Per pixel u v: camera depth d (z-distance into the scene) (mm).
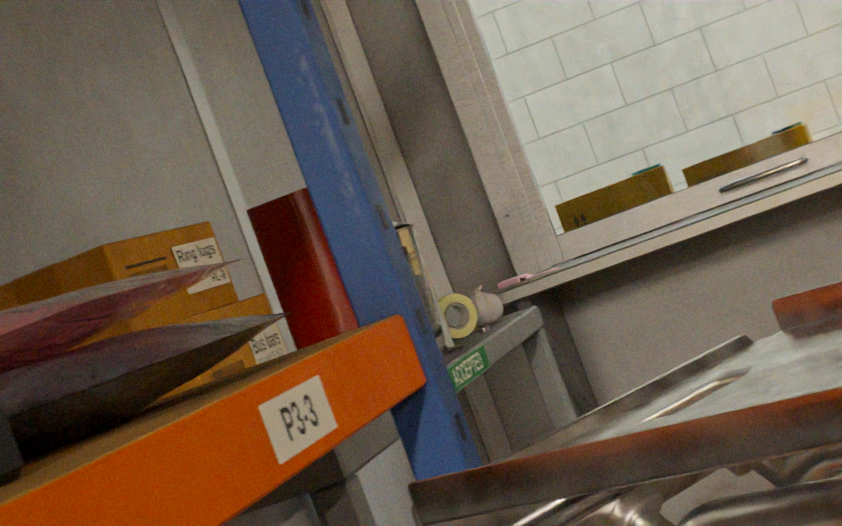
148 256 1429
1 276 1703
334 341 1003
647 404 942
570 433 923
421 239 3300
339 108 1117
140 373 833
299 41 1103
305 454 845
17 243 1760
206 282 1504
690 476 927
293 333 1679
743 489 3205
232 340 925
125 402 877
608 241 3181
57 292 1389
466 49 3200
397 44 3280
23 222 1789
